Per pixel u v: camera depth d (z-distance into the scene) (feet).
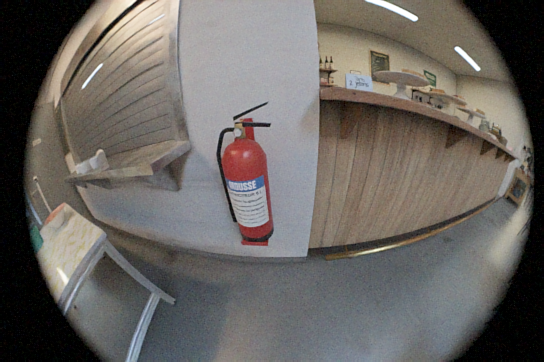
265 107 1.694
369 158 2.135
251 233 1.925
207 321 1.921
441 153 1.948
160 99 1.758
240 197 1.628
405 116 1.733
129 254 2.956
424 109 1.123
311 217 2.545
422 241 3.032
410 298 1.804
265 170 1.657
